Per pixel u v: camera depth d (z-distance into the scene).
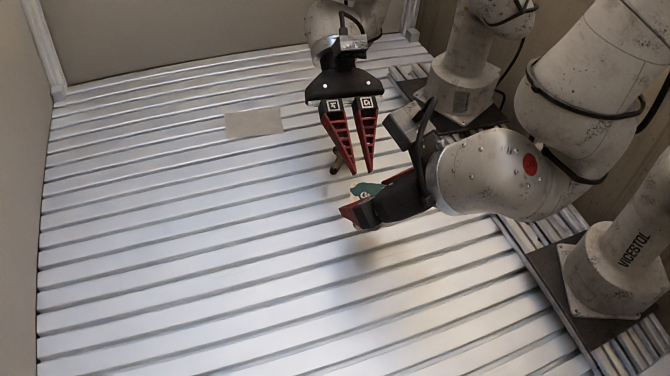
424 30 1.247
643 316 0.583
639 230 0.489
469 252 0.693
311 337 0.586
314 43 0.686
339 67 0.662
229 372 0.548
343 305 0.624
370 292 0.637
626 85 0.293
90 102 0.889
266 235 0.701
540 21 0.821
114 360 0.541
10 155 0.601
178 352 0.561
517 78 0.935
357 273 0.657
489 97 0.871
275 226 0.705
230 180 0.764
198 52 0.998
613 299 0.548
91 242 0.660
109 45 0.900
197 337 0.574
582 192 0.390
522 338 0.597
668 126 0.604
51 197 0.724
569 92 0.314
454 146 0.432
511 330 0.606
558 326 0.611
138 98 0.905
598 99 0.306
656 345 0.563
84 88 0.921
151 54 0.956
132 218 0.697
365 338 0.590
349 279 0.656
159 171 0.776
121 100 0.896
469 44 0.760
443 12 1.135
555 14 0.778
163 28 0.921
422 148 0.478
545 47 0.829
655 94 0.614
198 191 0.743
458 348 0.594
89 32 0.859
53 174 0.748
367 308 0.620
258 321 0.597
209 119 0.875
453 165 0.417
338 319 0.606
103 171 0.760
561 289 0.612
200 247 0.670
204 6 0.919
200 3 0.910
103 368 0.532
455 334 0.599
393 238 0.703
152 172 0.772
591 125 0.322
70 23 0.827
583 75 0.304
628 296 0.536
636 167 0.685
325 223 0.715
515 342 0.593
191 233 0.693
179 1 0.889
